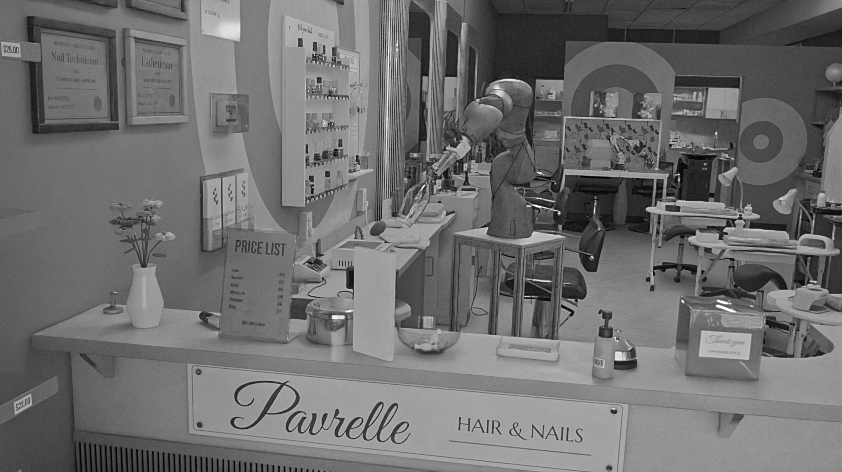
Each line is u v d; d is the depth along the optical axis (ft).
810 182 31.481
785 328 17.456
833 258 17.327
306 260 9.770
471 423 5.053
